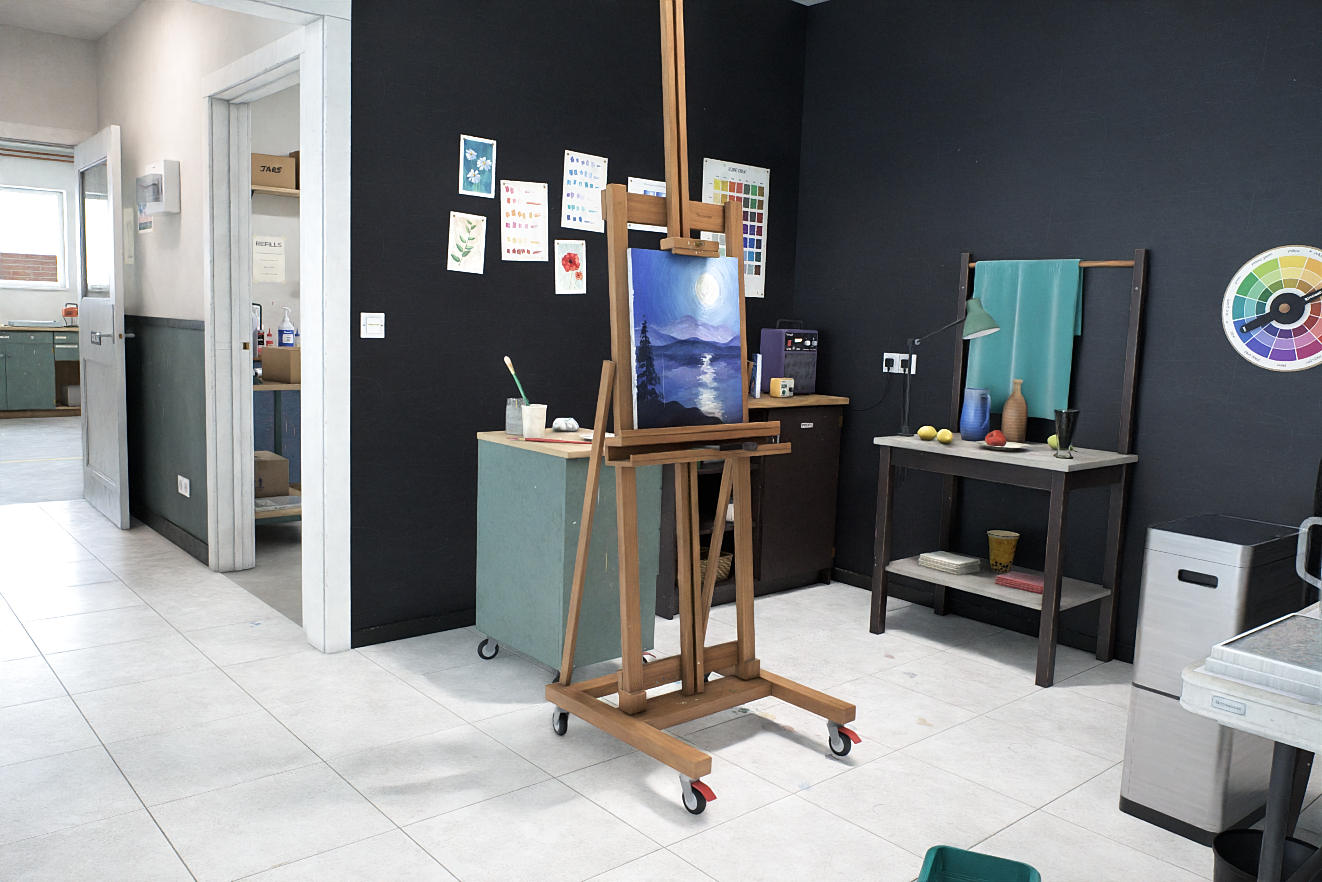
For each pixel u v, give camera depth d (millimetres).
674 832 2398
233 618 3891
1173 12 3512
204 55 4355
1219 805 2390
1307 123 3219
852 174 4609
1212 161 3443
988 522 4171
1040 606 3473
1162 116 3561
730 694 2897
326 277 3377
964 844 2387
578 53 3950
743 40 4513
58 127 5760
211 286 4389
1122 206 3686
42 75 5678
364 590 3615
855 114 4578
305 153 3438
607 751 2833
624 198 2699
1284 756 1400
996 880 2012
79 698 3054
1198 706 1426
